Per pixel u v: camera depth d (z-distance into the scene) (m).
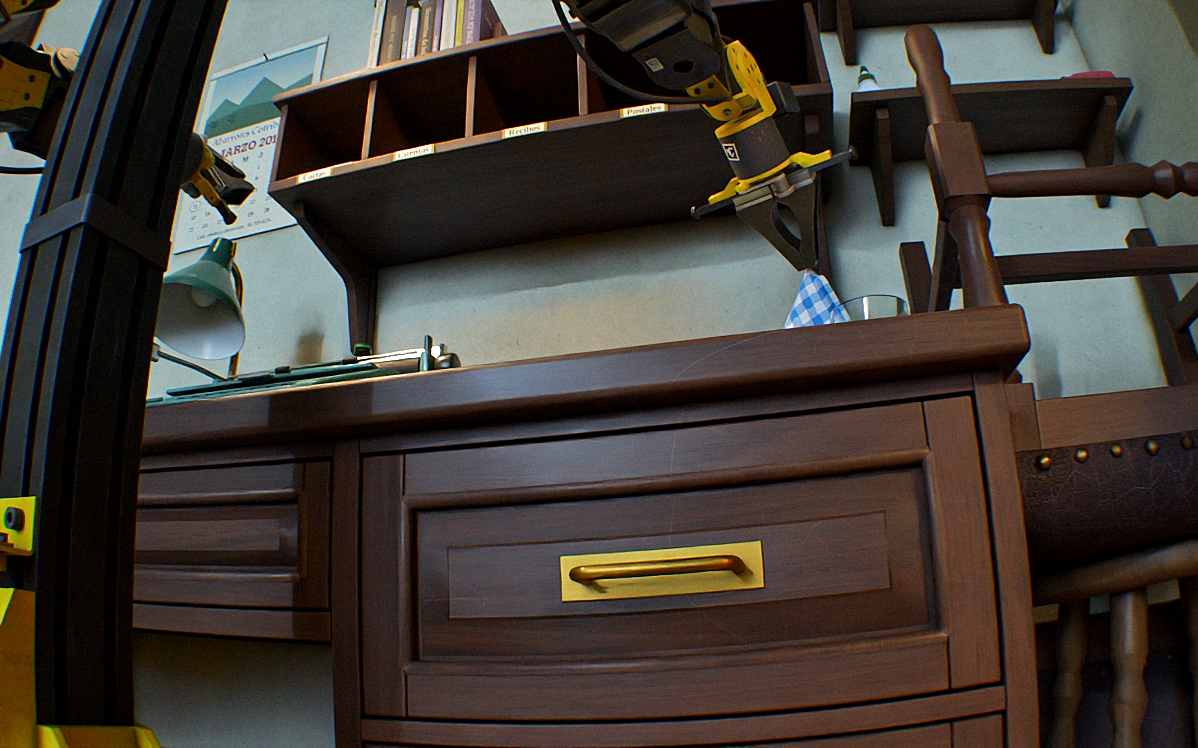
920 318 0.438
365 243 1.244
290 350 1.331
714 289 1.192
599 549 0.465
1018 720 0.382
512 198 1.146
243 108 1.539
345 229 1.198
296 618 0.495
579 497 0.480
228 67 1.604
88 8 1.889
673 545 0.456
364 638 0.481
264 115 1.514
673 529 0.462
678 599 0.447
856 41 1.267
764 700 0.420
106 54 0.384
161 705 1.192
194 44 0.433
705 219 1.229
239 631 0.501
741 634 0.440
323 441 0.528
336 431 0.513
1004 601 0.404
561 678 0.448
